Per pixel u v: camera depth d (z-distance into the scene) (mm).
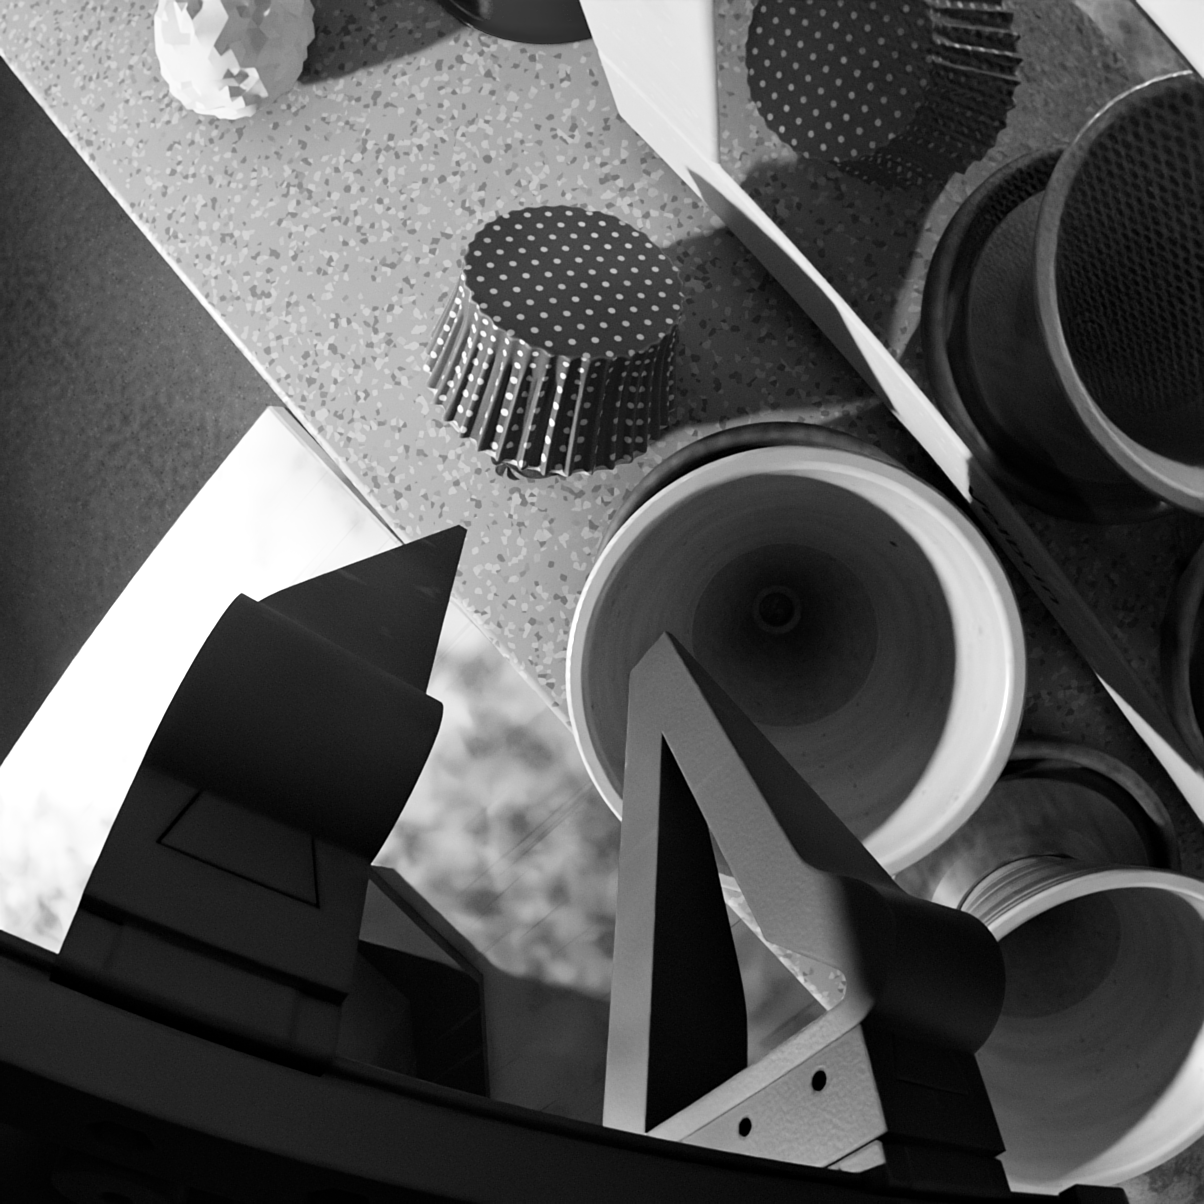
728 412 274
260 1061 53
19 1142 58
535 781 445
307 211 279
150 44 275
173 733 62
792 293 244
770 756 128
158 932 55
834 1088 85
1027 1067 230
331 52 269
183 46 234
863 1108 81
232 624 67
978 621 187
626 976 123
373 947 464
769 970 447
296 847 66
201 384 1231
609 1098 114
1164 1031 214
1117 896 229
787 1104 89
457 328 221
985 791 185
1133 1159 197
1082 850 248
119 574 1298
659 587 210
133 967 52
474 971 464
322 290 283
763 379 271
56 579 1315
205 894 58
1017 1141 210
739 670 255
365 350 285
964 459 212
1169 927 213
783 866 106
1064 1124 213
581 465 235
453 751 448
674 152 227
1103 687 272
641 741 144
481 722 444
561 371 210
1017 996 251
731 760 122
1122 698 242
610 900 451
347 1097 55
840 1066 86
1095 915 246
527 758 444
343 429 290
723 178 206
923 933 90
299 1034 56
